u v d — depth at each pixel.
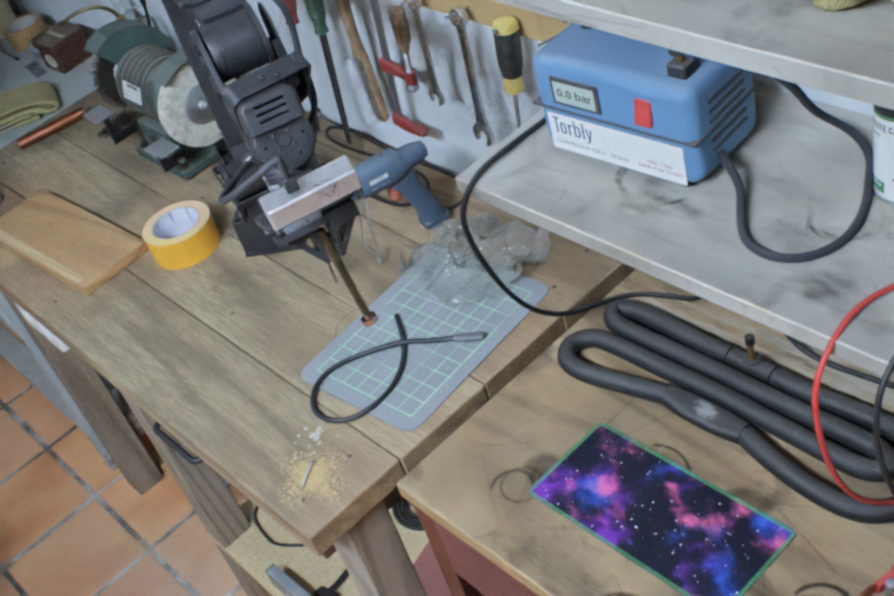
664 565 1.237
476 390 1.498
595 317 1.542
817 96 1.229
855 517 1.207
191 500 2.234
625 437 1.378
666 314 1.481
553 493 1.343
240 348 1.682
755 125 1.225
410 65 1.723
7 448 3.018
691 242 1.116
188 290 1.811
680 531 1.263
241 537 2.304
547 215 1.201
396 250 1.754
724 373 1.383
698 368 1.407
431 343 1.580
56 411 3.078
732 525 1.252
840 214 1.093
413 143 1.695
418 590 1.606
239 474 1.493
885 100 0.747
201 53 1.111
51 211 2.053
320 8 1.806
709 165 1.150
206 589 2.514
